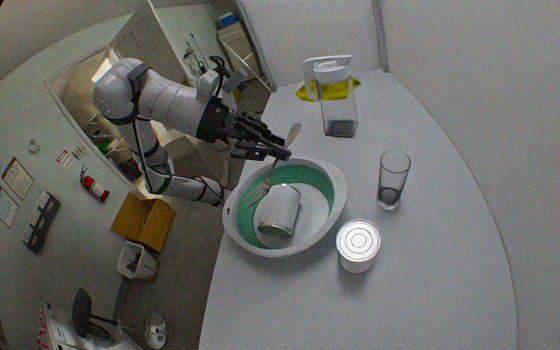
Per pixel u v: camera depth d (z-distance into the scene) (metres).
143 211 1.727
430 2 0.286
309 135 0.703
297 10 0.764
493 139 0.259
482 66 0.223
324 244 0.413
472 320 0.169
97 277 0.994
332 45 0.910
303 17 0.794
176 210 1.853
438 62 0.410
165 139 1.452
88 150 1.131
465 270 0.245
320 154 0.615
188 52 2.524
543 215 0.106
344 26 0.805
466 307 0.195
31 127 0.466
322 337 0.275
